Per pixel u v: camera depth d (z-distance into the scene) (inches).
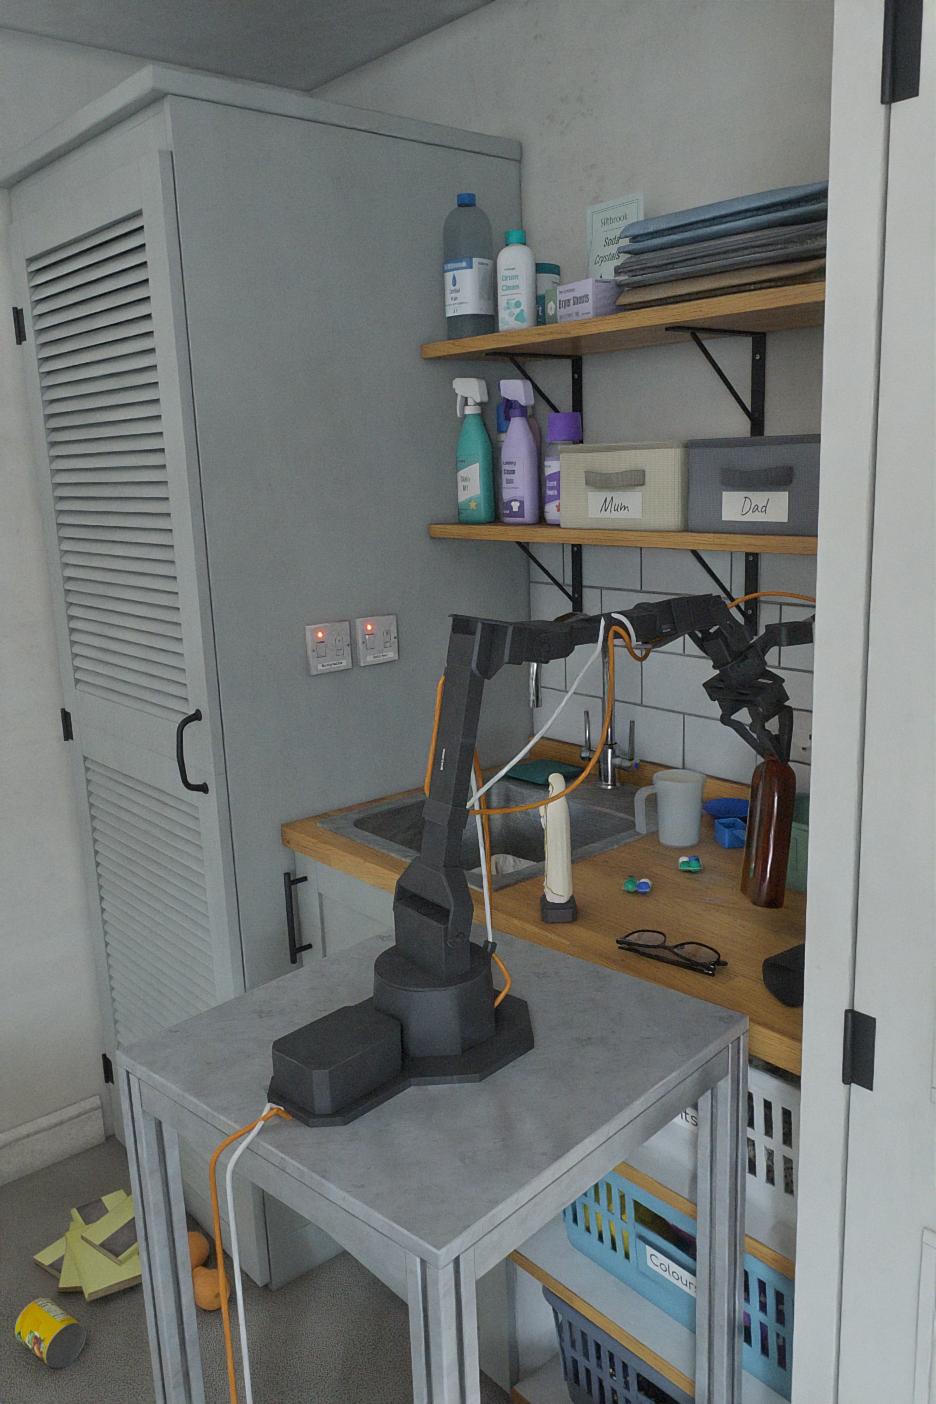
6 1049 95.35
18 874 93.89
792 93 65.83
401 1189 36.98
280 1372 75.38
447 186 78.93
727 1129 47.44
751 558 72.79
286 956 79.26
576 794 81.48
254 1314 80.61
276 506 73.62
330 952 77.48
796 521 58.99
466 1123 40.52
